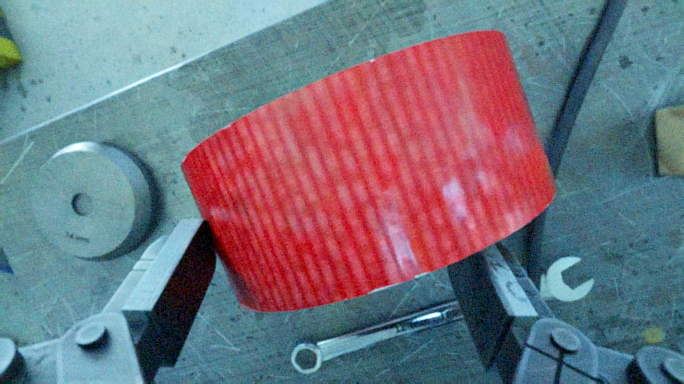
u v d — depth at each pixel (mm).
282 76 201
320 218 79
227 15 1036
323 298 83
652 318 202
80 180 197
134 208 197
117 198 197
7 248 221
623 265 200
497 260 91
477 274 92
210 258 110
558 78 192
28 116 1103
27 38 1078
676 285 200
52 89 1089
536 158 93
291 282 86
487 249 94
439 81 78
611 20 180
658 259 199
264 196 83
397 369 214
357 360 215
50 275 222
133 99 207
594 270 201
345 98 75
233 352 220
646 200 196
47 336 226
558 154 188
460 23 192
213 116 205
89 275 220
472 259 96
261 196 84
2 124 1111
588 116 193
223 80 203
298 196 80
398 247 78
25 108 1101
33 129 213
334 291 82
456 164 79
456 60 80
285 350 217
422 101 77
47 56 1080
